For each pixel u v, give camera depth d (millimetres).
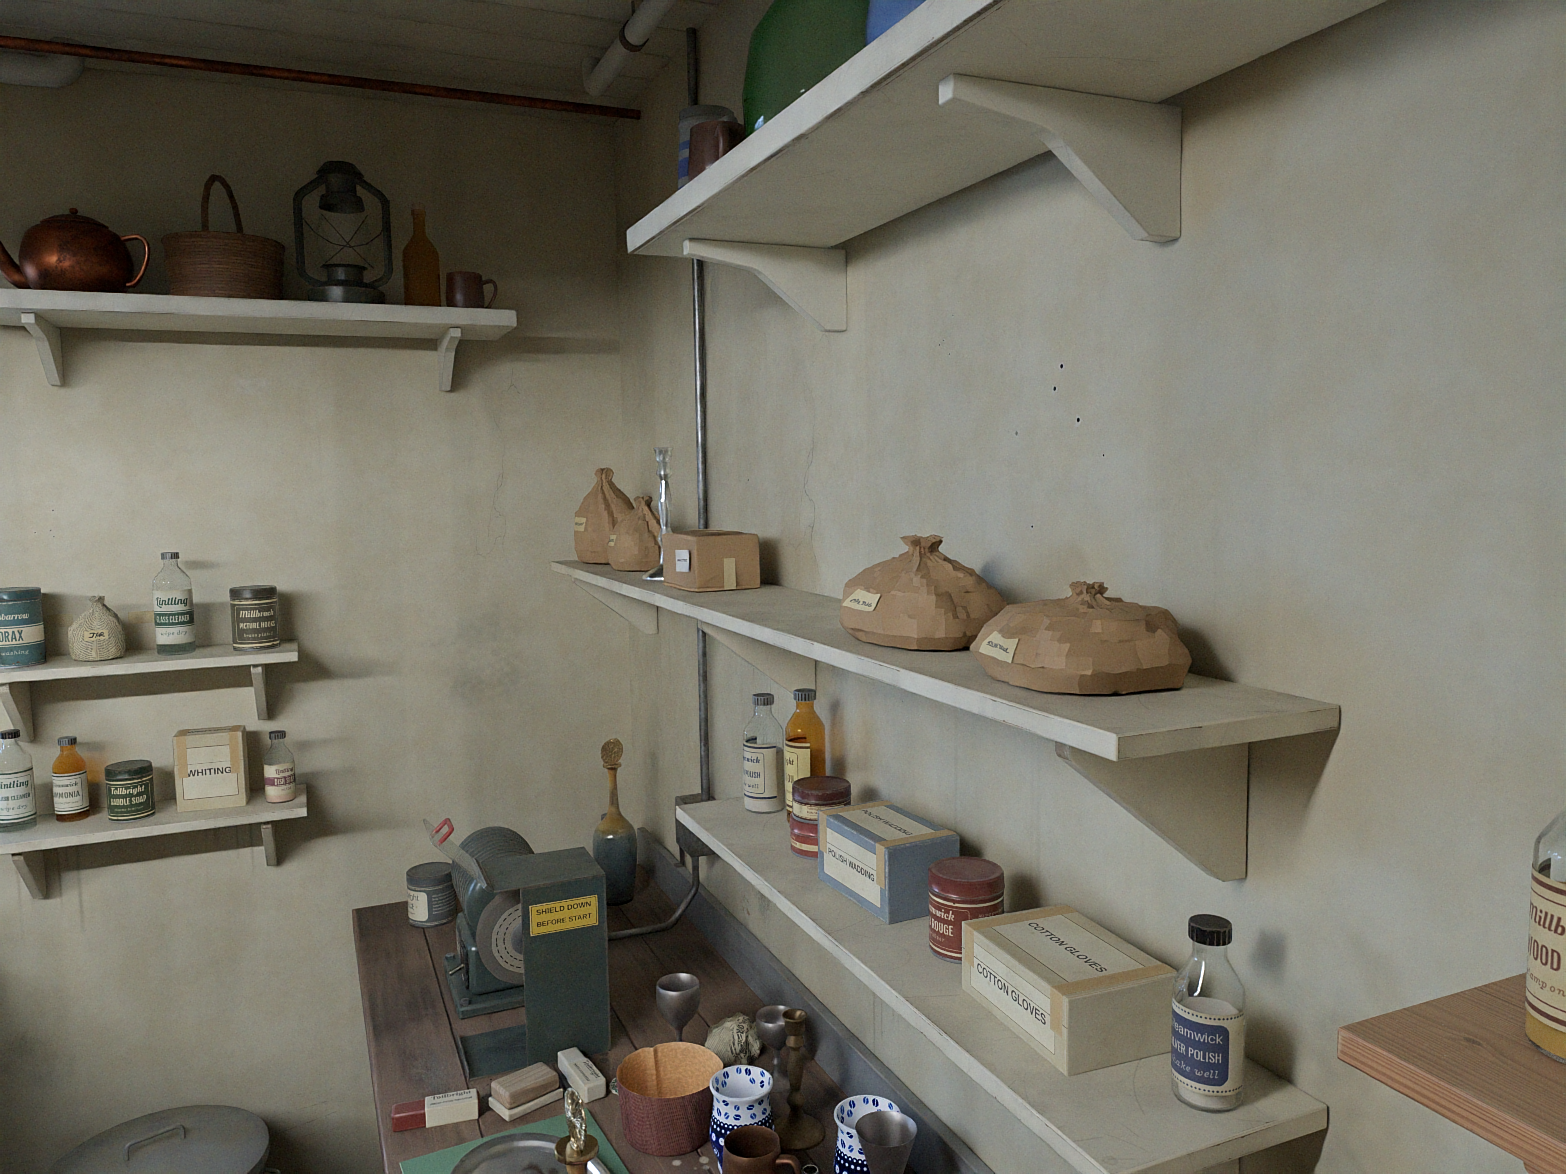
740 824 1659
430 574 2594
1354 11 794
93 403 2302
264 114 2384
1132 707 876
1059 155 967
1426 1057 616
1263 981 963
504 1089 1665
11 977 2325
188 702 2416
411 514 2567
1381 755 845
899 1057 1585
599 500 2397
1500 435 748
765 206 1339
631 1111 1567
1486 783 770
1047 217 1179
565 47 2186
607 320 2711
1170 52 866
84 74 2251
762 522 1948
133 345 2322
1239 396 953
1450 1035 639
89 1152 2213
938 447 1403
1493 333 749
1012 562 1270
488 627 2657
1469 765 781
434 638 2609
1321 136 864
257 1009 2520
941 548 1409
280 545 2463
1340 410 862
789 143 1086
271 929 2519
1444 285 779
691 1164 1541
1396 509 822
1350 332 850
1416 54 789
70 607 2314
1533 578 733
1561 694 721
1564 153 702
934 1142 1461
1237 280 948
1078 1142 860
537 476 2674
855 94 952
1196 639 1014
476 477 2618
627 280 2637
